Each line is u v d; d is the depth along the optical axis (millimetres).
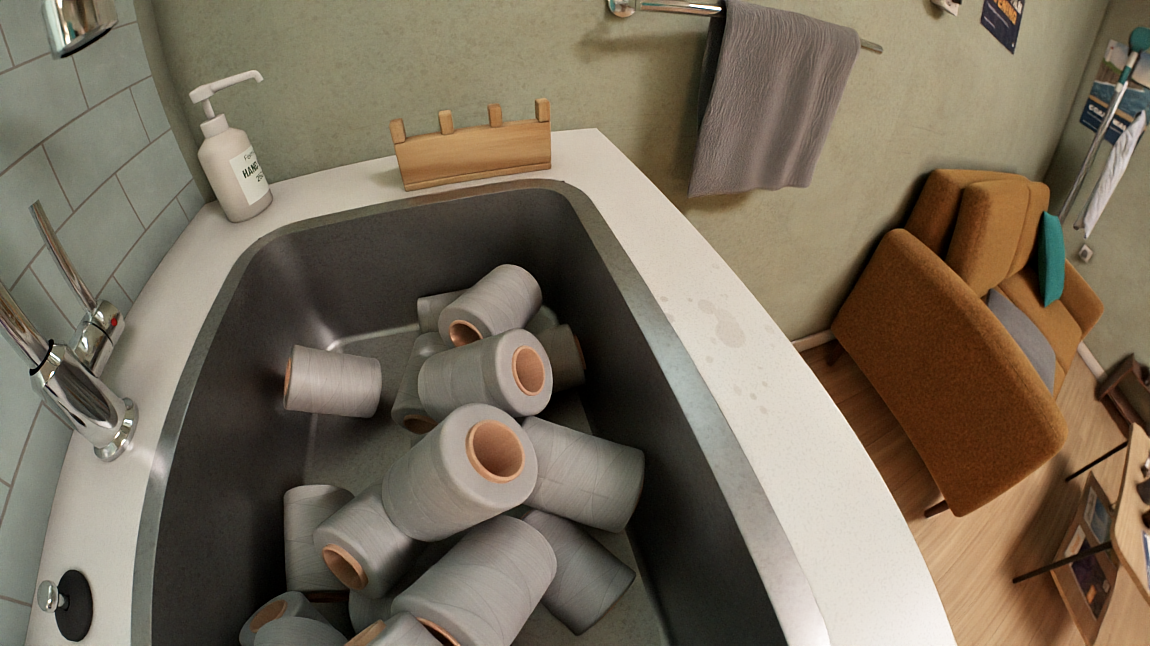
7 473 72
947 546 600
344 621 205
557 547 208
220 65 334
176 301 258
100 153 208
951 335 634
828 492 141
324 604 213
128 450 153
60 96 138
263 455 246
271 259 318
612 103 504
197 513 158
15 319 83
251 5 301
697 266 264
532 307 327
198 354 213
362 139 459
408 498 177
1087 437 533
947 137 672
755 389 188
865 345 938
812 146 513
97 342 152
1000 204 548
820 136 501
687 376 196
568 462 211
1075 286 627
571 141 438
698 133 470
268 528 218
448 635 125
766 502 142
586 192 345
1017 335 536
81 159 182
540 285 422
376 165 418
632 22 428
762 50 396
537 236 385
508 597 148
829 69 426
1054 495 483
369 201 354
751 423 174
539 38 424
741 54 400
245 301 275
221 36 311
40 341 103
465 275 398
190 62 314
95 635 59
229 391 229
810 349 1219
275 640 112
